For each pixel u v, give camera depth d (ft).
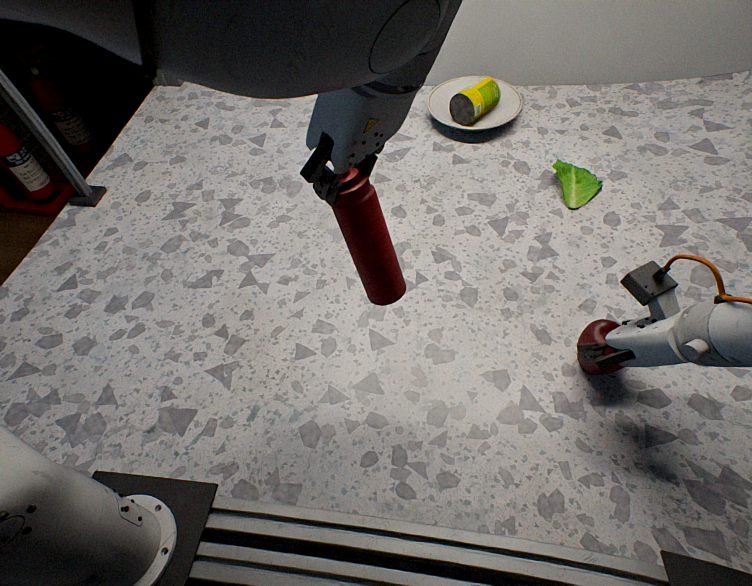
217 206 3.496
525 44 3.921
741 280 2.809
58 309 3.000
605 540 2.056
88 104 8.392
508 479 2.219
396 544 1.966
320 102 1.295
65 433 2.502
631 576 1.889
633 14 3.705
